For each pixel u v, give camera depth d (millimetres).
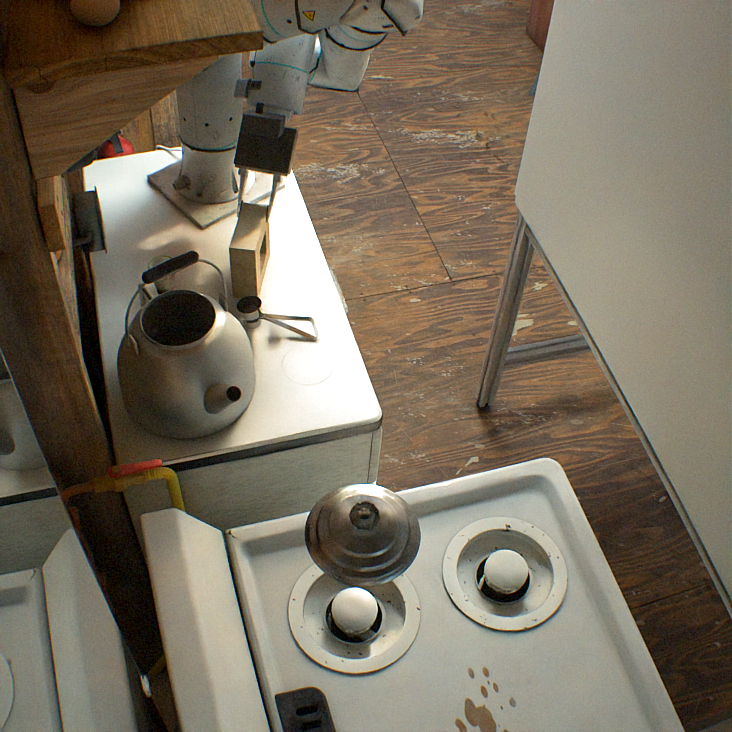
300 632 1194
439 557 1284
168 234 1681
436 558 1283
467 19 4063
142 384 1321
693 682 2084
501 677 1170
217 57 876
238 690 1085
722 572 1442
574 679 1172
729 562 1406
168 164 1817
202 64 877
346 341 1535
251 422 1416
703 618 2198
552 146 1781
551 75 1718
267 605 1220
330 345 1528
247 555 1265
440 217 3120
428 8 4108
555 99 1724
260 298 1588
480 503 1346
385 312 2815
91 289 1594
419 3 1237
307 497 1552
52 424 1219
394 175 3255
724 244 1282
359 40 1453
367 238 3028
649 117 1410
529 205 1949
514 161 3359
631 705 1149
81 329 1656
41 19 833
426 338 2756
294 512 1580
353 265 2941
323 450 1453
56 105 859
